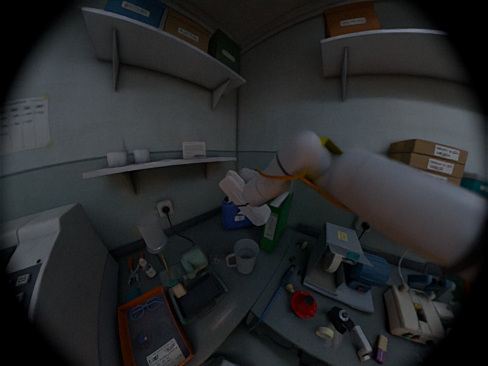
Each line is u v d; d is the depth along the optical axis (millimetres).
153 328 132
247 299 287
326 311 197
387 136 248
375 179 53
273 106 610
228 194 325
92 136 207
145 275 302
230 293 308
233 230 700
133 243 397
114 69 152
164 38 163
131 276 261
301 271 385
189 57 285
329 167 136
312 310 199
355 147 368
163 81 359
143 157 331
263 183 207
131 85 259
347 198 79
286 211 547
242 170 278
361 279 199
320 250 322
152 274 301
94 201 250
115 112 253
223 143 801
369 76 211
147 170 438
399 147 184
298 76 441
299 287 313
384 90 190
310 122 492
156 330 130
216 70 397
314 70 371
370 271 185
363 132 324
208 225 737
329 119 420
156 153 456
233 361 258
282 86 526
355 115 326
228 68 396
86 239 155
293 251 509
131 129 331
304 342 126
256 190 226
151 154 437
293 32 324
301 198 633
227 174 299
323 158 125
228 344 376
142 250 423
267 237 494
